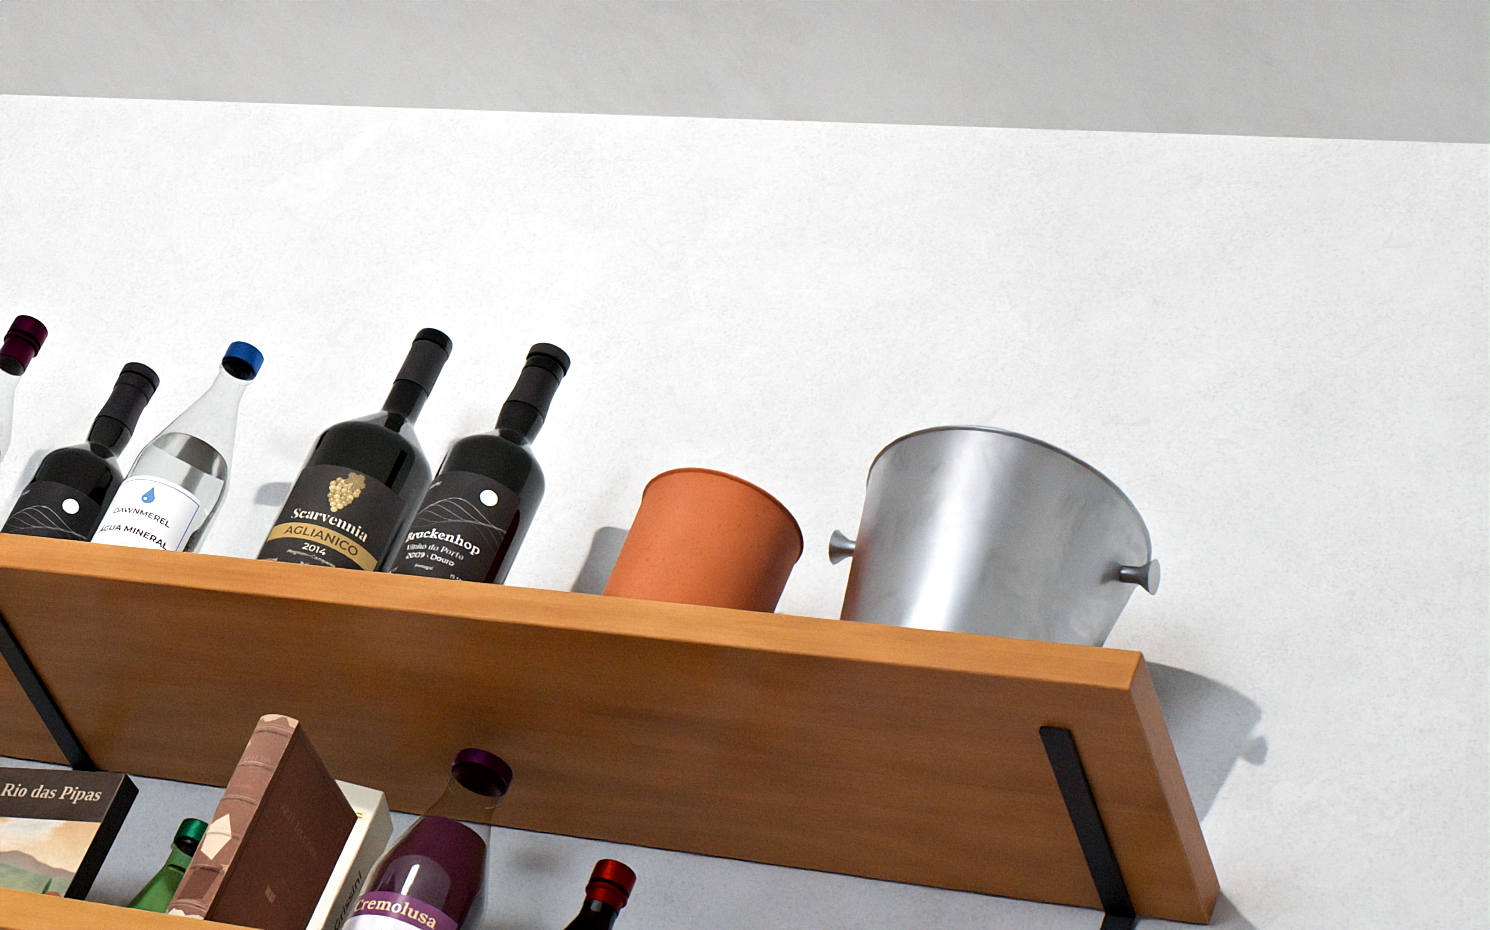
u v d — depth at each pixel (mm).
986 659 2683
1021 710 2690
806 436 3237
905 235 3344
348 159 3673
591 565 3232
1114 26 3242
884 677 2727
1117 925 2814
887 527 2862
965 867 2863
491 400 3399
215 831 2787
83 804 3043
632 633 2815
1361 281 3127
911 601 2806
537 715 2945
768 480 3221
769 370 3301
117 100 3857
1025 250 3282
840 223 3382
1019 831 2800
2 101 3924
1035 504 2824
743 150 3485
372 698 3022
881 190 3390
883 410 3225
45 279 3722
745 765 2880
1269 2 3153
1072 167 3324
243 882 2784
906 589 2814
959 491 2838
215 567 3012
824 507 3180
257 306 3588
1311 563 2966
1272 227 3198
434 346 3301
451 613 2892
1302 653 2916
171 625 3063
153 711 3174
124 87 3842
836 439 3223
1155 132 3314
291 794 2829
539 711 2939
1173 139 3302
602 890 2878
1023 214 3310
